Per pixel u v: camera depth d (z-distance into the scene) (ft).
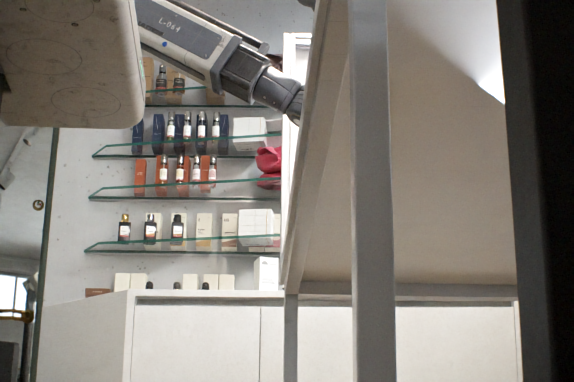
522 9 0.952
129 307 10.560
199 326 10.475
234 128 11.772
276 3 12.846
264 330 10.447
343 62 4.065
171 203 11.890
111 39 5.242
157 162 11.800
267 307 10.534
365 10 2.867
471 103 4.630
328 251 6.784
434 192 5.718
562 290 0.850
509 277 7.344
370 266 2.598
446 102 4.625
